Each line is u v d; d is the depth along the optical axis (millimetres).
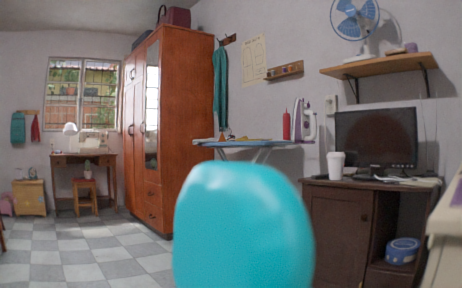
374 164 1184
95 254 1842
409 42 1190
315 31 1710
